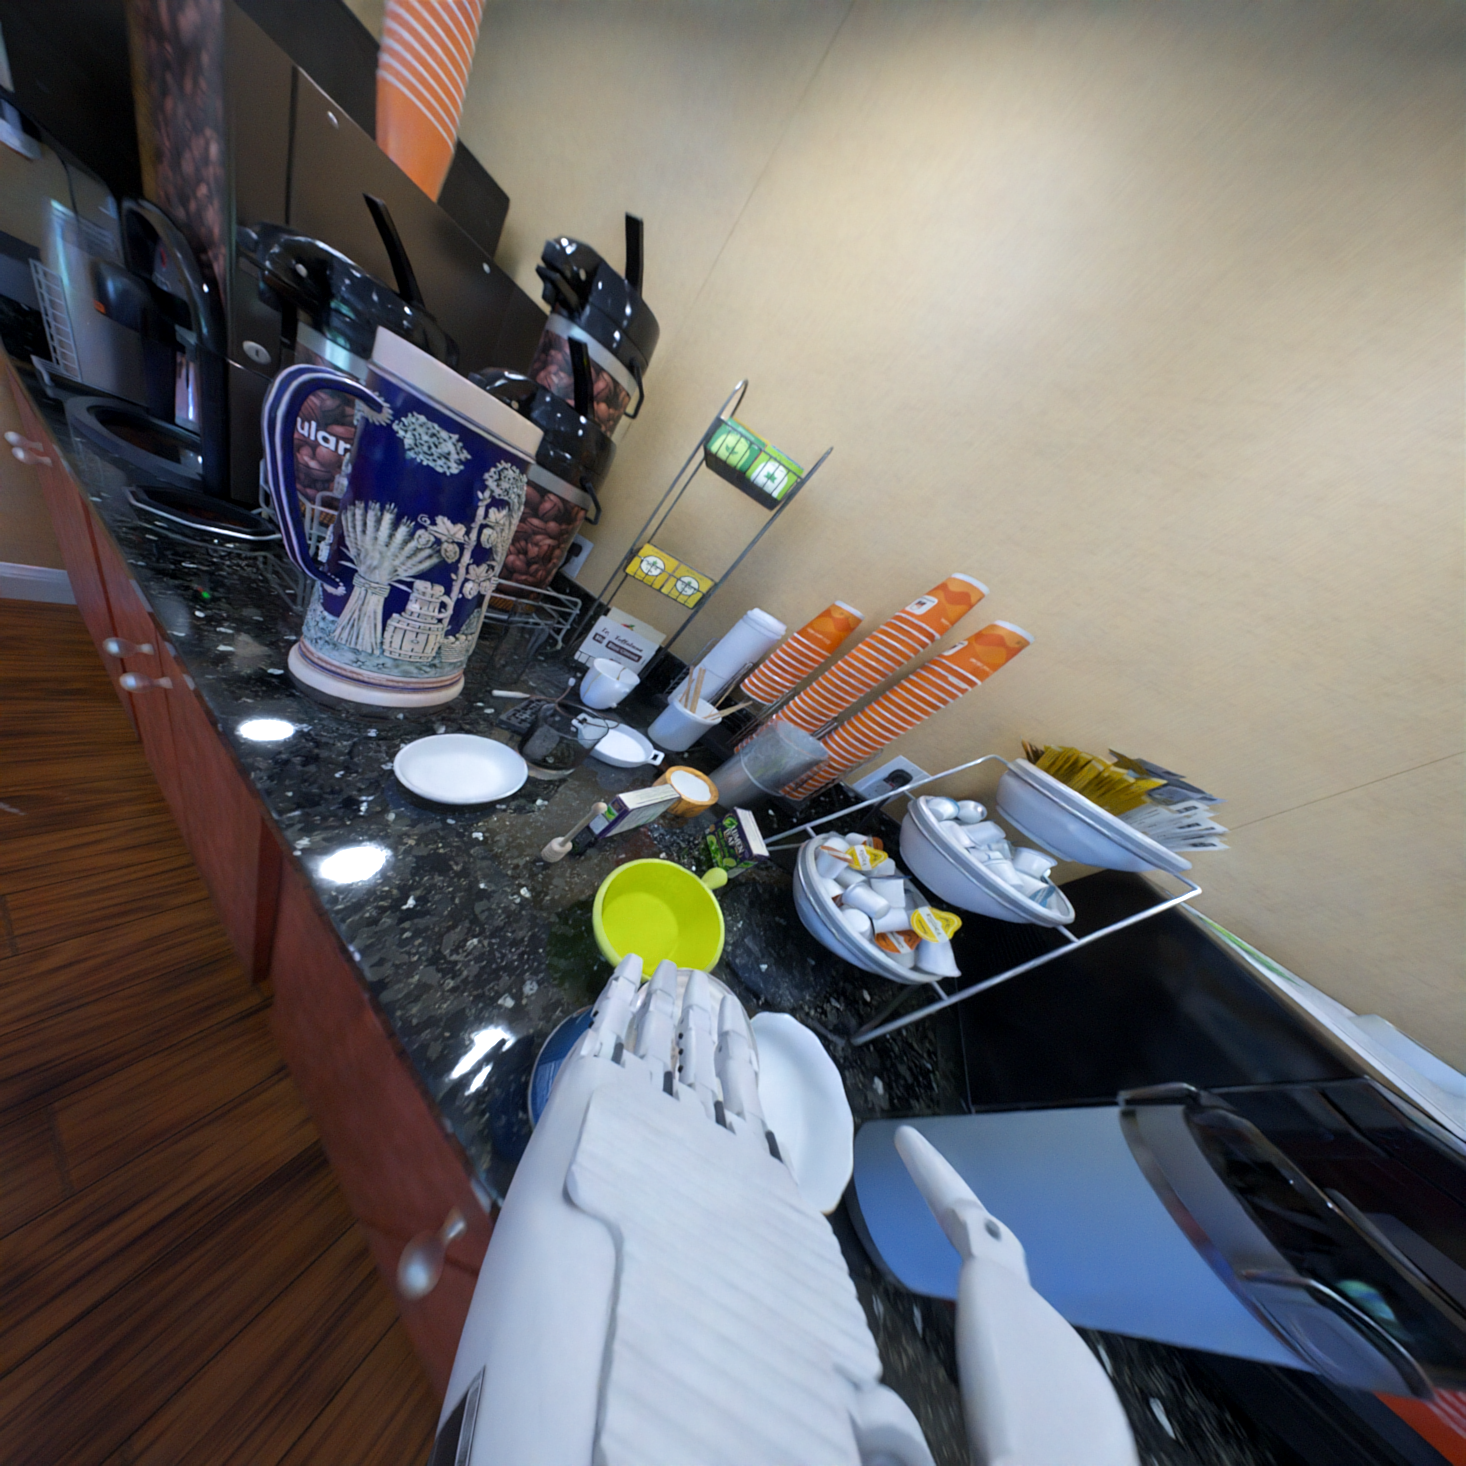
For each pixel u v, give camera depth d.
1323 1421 0.239
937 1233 0.209
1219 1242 0.151
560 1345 0.053
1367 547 0.390
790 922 0.448
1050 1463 0.059
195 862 0.738
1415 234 0.348
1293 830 0.451
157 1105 0.564
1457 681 0.379
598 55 0.683
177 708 0.459
